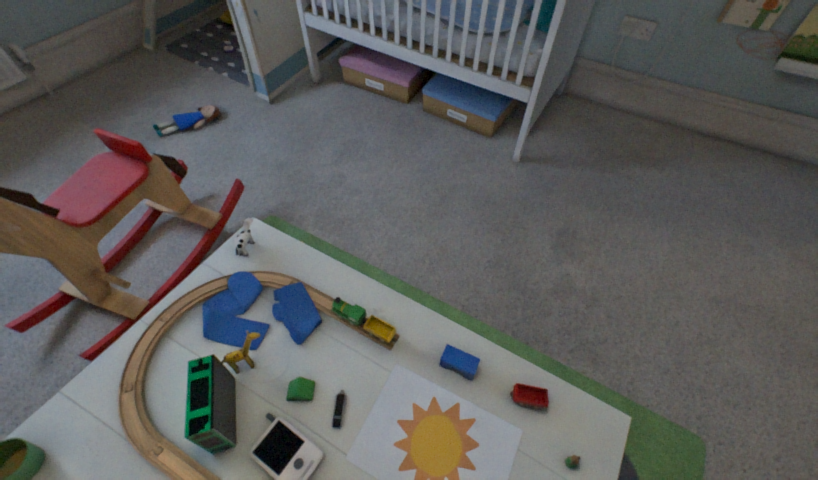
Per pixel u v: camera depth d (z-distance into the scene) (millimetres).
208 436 793
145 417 900
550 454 883
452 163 2110
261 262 1141
